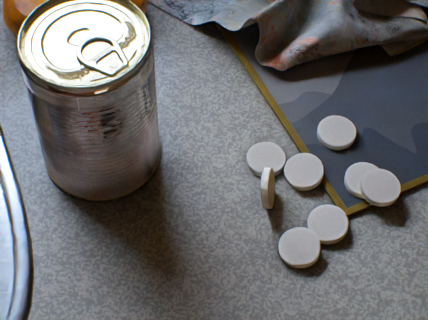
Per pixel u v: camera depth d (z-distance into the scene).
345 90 0.574
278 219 0.518
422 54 0.594
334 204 0.524
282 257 0.499
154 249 0.505
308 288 0.492
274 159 0.538
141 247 0.506
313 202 0.526
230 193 0.528
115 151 0.483
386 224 0.518
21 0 0.572
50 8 0.469
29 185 0.529
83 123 0.456
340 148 0.544
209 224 0.515
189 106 0.567
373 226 0.517
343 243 0.510
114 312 0.481
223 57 0.592
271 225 0.516
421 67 0.587
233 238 0.510
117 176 0.504
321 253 0.505
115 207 0.521
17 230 0.508
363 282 0.495
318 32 0.573
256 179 0.535
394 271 0.499
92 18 0.466
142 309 0.483
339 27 0.574
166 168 0.538
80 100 0.439
